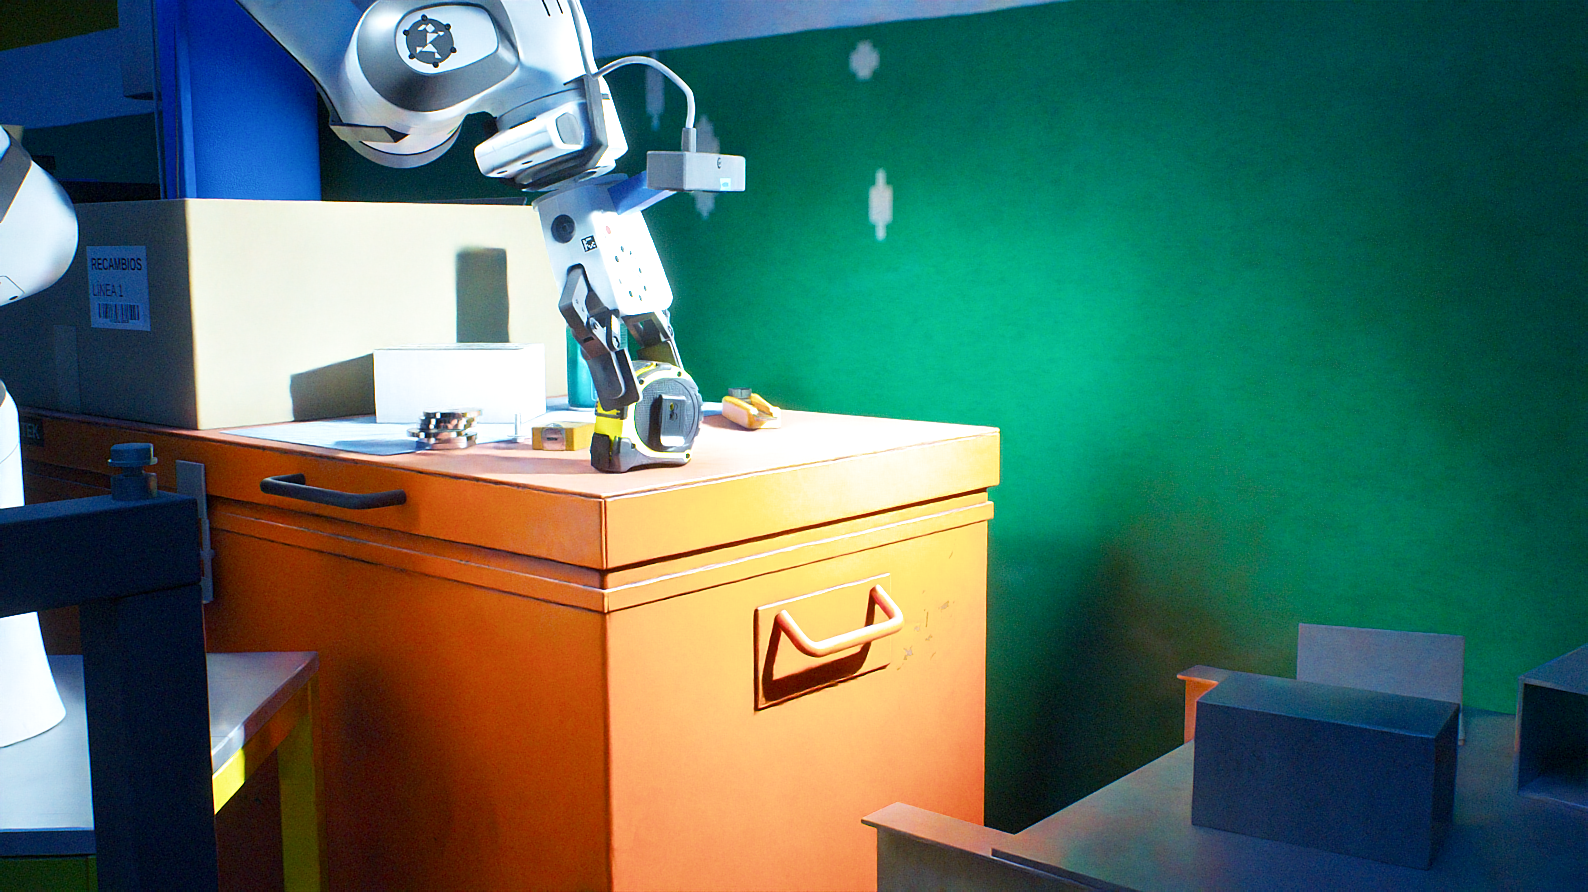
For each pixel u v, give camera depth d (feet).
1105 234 4.873
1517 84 4.048
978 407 5.253
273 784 4.541
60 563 2.136
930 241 5.311
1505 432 4.156
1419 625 4.359
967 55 5.136
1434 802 3.146
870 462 4.179
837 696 4.194
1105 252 4.880
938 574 4.515
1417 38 4.199
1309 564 4.550
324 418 5.007
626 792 3.610
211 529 4.623
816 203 5.620
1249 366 4.608
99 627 2.249
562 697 3.637
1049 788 5.225
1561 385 4.054
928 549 4.465
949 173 5.231
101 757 2.289
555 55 3.673
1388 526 4.387
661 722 3.681
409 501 3.909
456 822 3.965
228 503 4.542
